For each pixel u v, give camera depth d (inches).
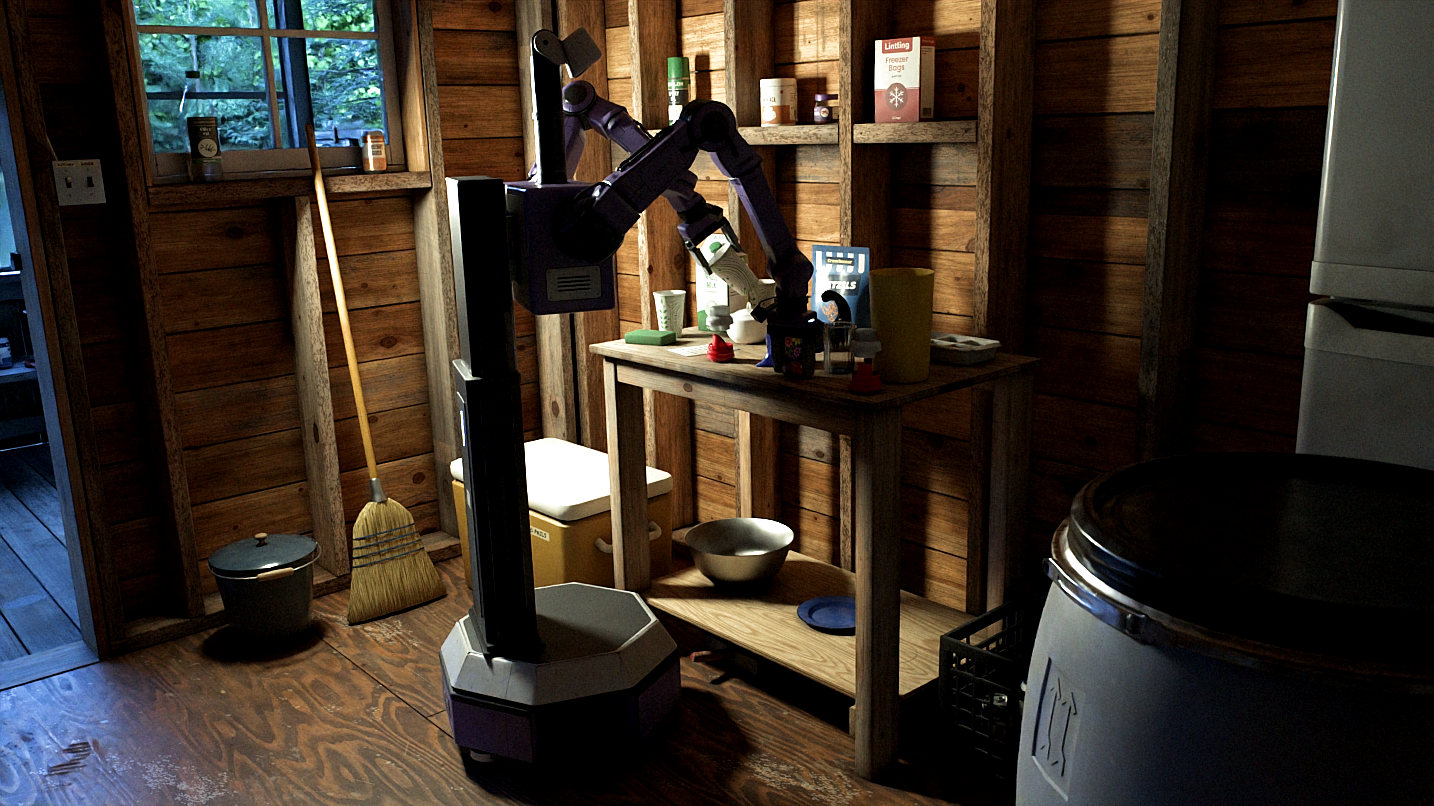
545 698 91.13
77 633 124.70
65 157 113.74
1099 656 37.36
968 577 107.74
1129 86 93.54
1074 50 96.62
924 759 95.01
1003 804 88.46
